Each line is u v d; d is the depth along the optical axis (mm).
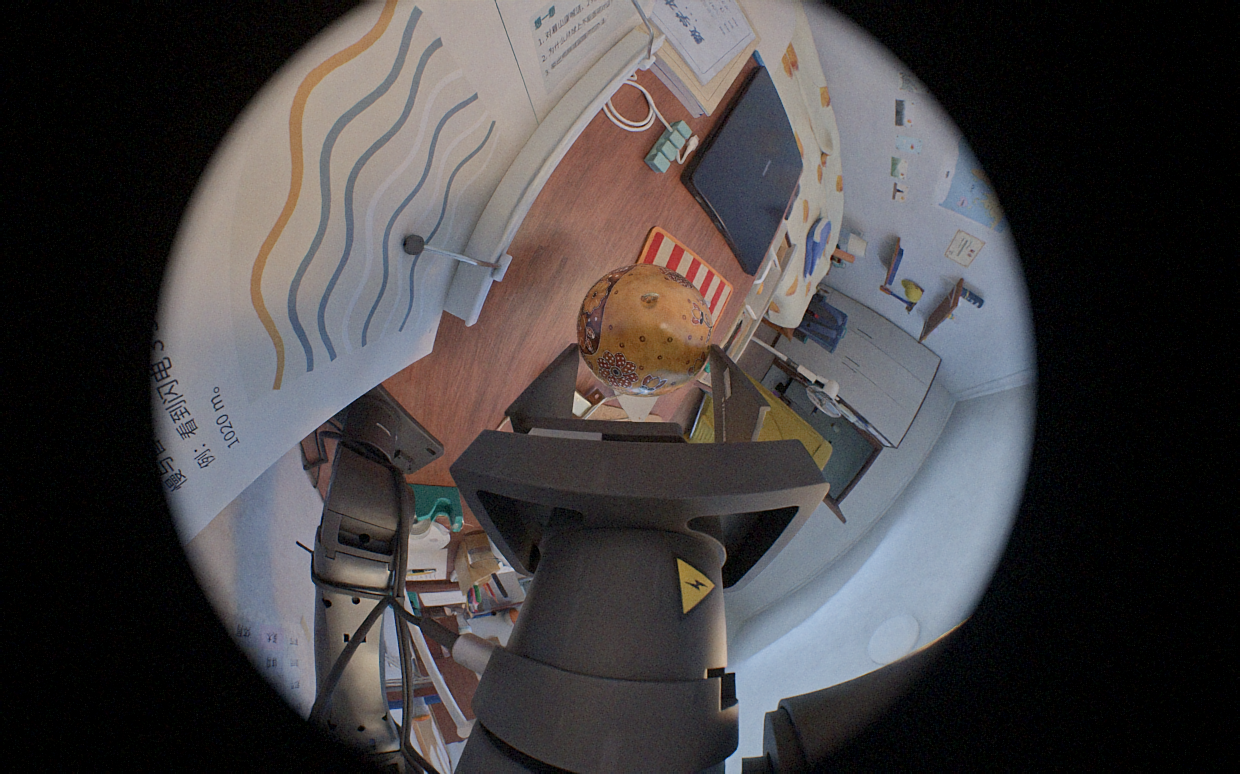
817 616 913
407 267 87
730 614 2168
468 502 61
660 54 77
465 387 233
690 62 83
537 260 198
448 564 445
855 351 1618
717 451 54
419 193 64
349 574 63
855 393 1585
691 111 141
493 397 257
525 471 53
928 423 935
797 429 1464
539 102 77
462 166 75
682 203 221
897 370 1171
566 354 127
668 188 203
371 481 105
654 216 219
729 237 262
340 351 63
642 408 339
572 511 59
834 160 496
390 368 110
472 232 128
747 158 188
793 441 51
